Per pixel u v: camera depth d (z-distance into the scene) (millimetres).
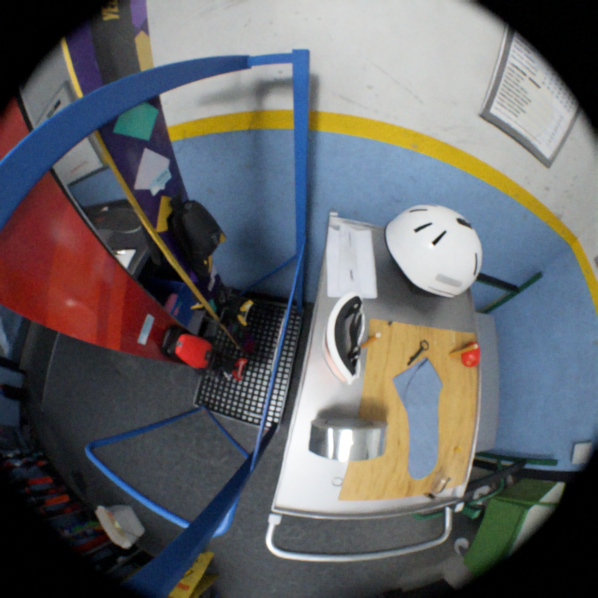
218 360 601
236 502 263
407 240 359
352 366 316
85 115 55
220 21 150
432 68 184
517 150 226
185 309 1163
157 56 202
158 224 239
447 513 182
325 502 254
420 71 204
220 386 1118
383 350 402
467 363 343
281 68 282
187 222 254
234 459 997
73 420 923
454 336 403
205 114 406
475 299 904
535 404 373
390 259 515
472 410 309
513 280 651
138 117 126
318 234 809
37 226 65
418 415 325
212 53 234
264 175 600
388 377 374
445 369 368
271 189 649
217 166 583
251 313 1341
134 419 1063
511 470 239
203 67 140
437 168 417
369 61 227
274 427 913
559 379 278
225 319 649
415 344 403
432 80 211
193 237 275
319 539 662
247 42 215
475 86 164
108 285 169
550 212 281
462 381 348
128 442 958
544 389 351
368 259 496
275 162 548
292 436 330
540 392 370
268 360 1196
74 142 60
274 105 379
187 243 296
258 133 463
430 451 280
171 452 978
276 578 417
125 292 200
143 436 1007
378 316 441
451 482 228
